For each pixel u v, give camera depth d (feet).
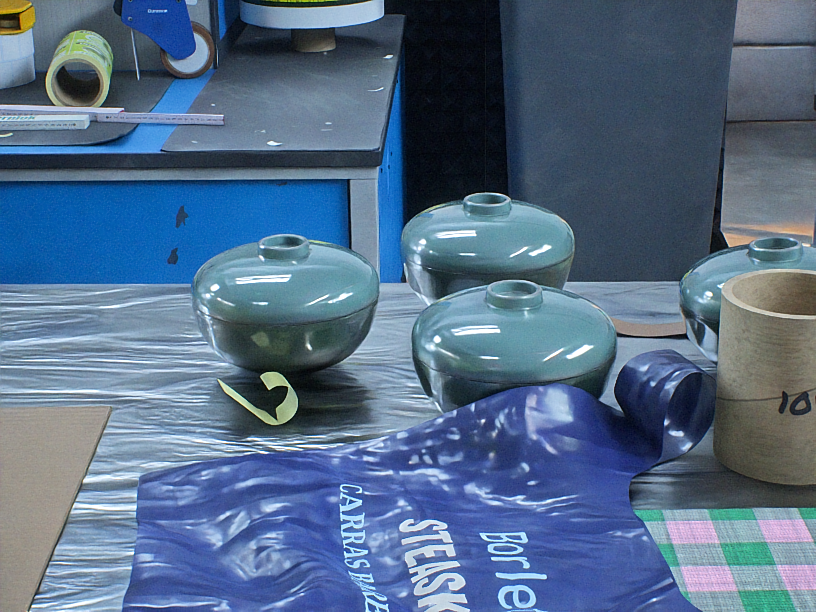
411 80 12.030
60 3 9.967
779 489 3.104
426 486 3.092
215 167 8.185
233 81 9.682
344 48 10.573
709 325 3.469
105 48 9.354
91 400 3.560
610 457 3.136
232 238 8.377
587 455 3.105
